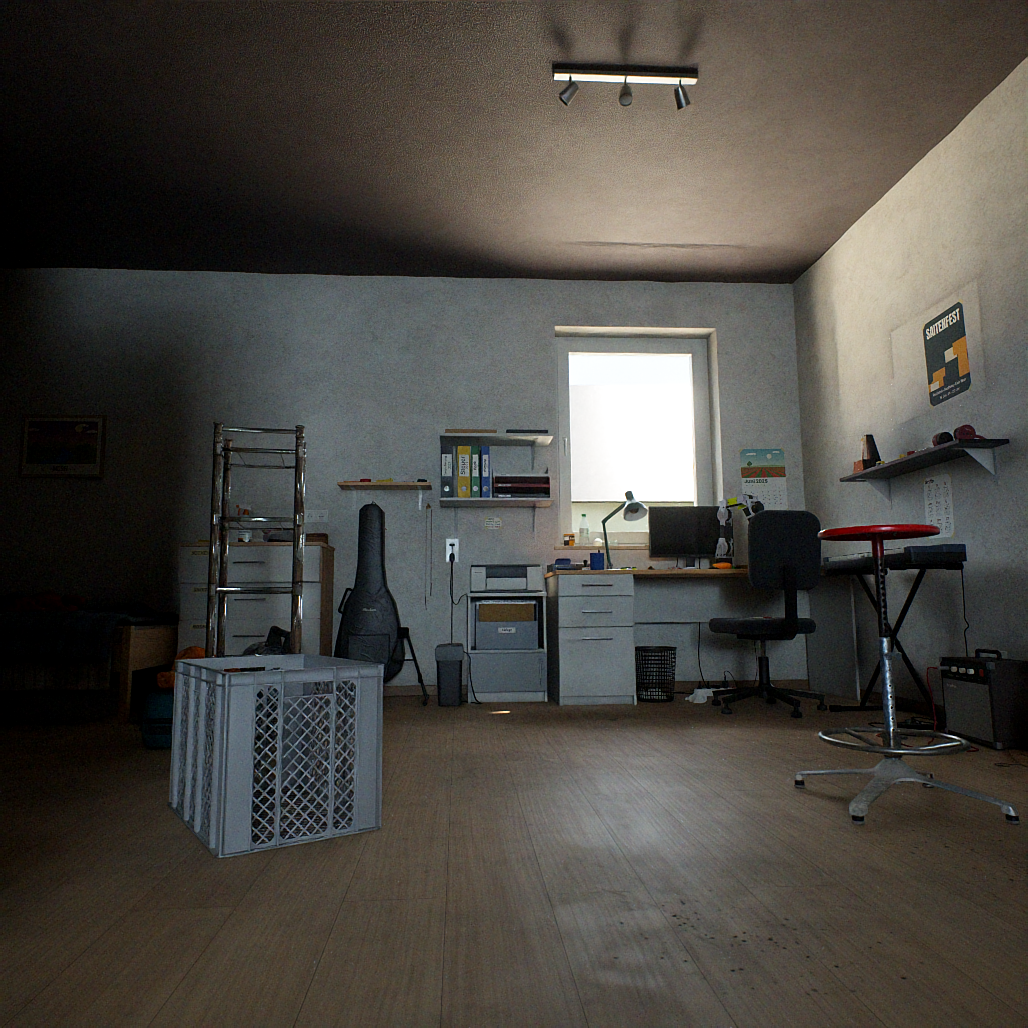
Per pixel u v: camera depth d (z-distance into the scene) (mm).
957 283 3557
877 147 3735
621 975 1148
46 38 2987
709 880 1536
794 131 3598
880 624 2167
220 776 1760
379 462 4941
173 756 2194
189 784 2006
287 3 2815
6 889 1539
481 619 4453
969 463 3470
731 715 3790
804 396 5107
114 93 3299
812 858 1666
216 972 1173
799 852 1706
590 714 3861
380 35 2972
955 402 3567
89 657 3666
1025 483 3133
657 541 4842
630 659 4238
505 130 3562
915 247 3881
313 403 4959
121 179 3950
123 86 3255
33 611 3901
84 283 4952
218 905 1435
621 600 4275
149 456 4846
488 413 5030
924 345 3801
